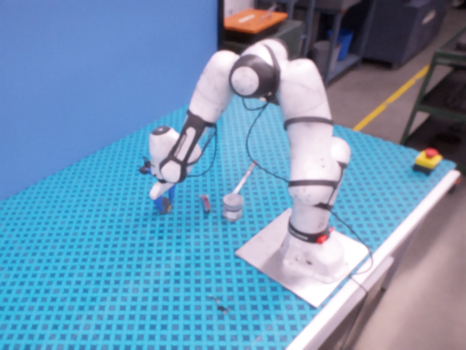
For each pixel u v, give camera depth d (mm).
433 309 1992
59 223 1525
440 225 2412
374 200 1426
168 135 1227
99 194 1638
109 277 1288
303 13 4055
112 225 1481
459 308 1980
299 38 3063
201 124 1059
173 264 1300
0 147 1560
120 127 1933
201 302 1174
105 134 1890
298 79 882
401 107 3523
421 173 1511
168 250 1351
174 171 1174
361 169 1570
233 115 2024
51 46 1503
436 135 2701
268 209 1452
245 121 1963
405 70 4076
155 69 1906
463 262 2188
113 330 1135
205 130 1085
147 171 1412
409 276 2157
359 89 3871
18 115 1547
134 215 1511
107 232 1455
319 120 913
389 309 2019
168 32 1851
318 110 910
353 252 1239
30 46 1449
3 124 1523
